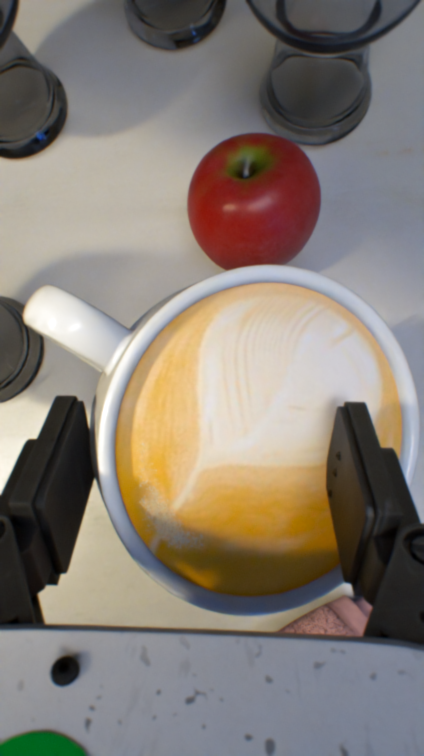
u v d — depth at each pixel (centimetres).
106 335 13.0
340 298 14.8
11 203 32.0
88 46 33.1
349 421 13.2
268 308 14.3
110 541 28.3
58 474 12.1
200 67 32.0
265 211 23.4
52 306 12.8
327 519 15.3
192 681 7.6
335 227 29.5
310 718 7.1
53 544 12.0
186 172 31.0
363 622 24.8
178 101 31.8
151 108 31.9
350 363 15.3
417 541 10.5
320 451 15.1
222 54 31.9
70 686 7.5
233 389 14.1
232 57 31.8
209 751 6.8
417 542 10.5
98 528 28.5
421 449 27.3
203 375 13.8
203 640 8.2
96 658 7.9
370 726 7.1
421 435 27.4
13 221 31.8
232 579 14.4
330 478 14.6
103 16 33.3
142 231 30.8
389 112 30.2
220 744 6.8
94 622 27.8
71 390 29.8
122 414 13.2
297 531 15.0
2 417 30.1
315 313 14.8
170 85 32.0
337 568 15.4
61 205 31.6
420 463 27.2
